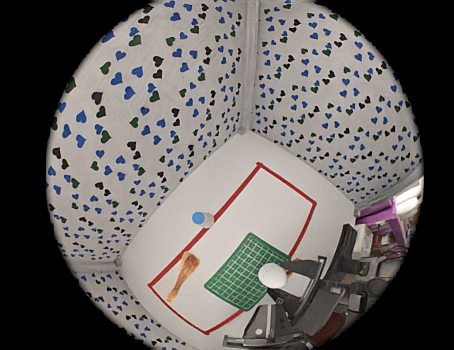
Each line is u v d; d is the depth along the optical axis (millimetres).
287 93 315
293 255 292
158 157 281
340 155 313
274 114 436
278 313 66
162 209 385
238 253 309
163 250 297
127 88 94
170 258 285
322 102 241
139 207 289
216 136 475
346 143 260
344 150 284
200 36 109
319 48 93
